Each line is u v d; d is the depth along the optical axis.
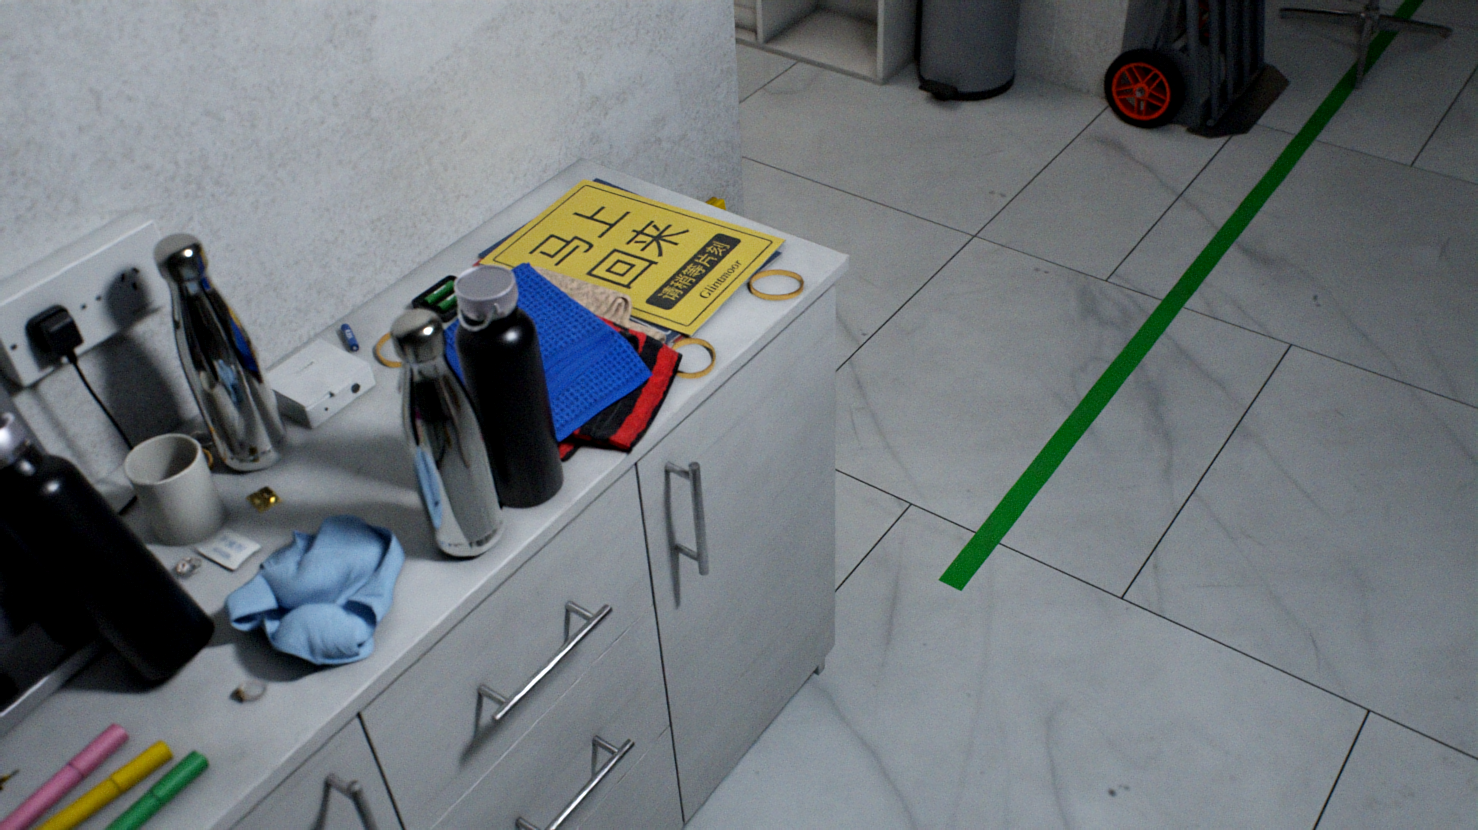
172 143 1.291
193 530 1.279
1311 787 1.969
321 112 1.422
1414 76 3.516
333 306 1.537
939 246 3.012
